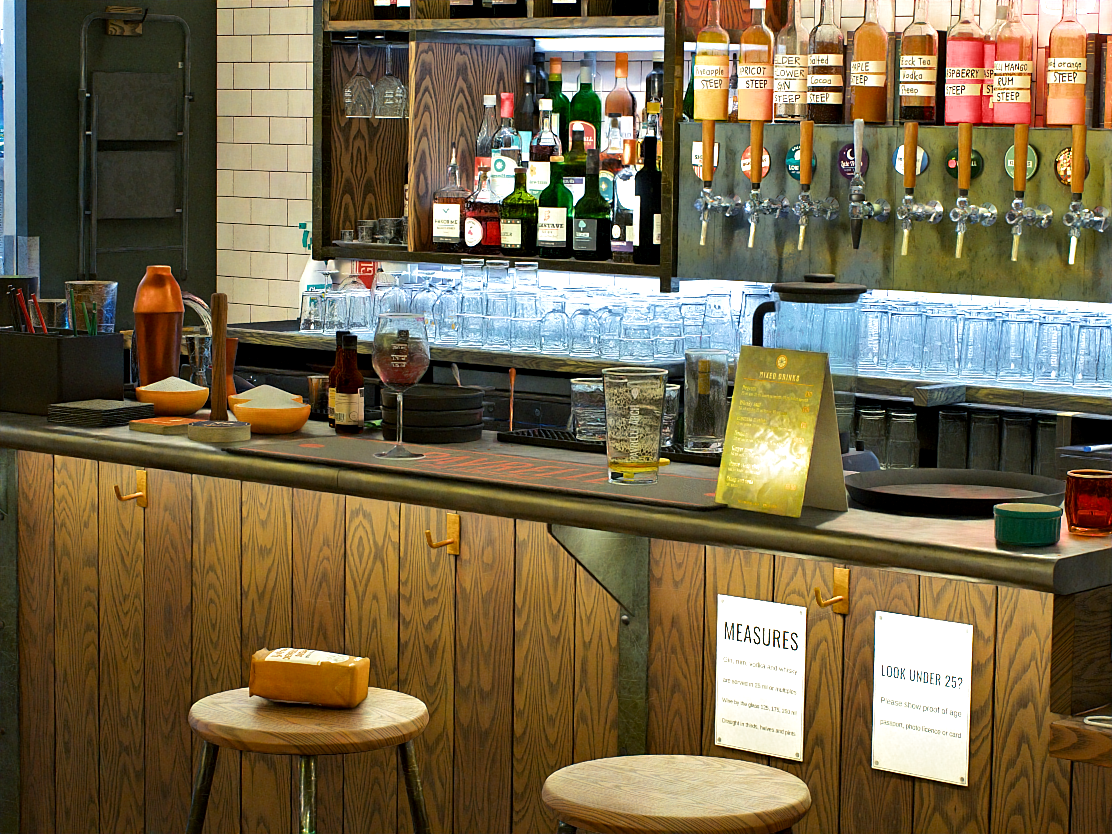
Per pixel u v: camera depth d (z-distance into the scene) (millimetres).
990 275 5884
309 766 3539
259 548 4395
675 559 3845
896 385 6096
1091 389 5877
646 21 6417
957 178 5913
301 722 3576
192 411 4525
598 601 3942
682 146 6397
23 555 4784
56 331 4653
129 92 7761
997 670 3518
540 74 7181
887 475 3745
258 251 8028
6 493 4787
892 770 3630
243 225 8059
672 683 3864
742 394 3550
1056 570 3158
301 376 7163
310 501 4312
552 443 4155
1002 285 5867
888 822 3644
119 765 4657
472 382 6830
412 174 6938
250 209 8036
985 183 5876
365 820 4283
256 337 7184
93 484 4648
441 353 6761
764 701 3759
